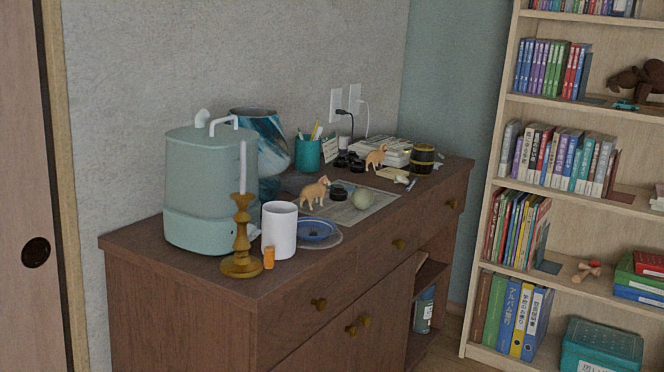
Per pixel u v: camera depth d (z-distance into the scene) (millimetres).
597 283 2126
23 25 1119
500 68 2313
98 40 1243
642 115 1830
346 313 1507
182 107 1490
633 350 2141
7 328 1235
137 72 1347
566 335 2206
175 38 1420
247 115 1550
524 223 2138
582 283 2118
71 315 1359
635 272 2009
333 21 1986
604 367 2130
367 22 2180
